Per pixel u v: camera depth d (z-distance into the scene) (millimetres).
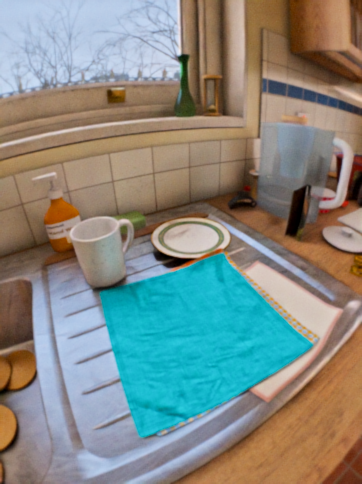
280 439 169
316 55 619
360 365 222
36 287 368
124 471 148
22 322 428
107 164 503
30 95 437
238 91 616
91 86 503
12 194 418
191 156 607
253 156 721
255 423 185
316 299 330
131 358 261
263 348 264
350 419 169
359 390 195
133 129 503
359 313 289
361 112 992
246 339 278
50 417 187
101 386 229
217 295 349
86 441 175
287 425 180
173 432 187
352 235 468
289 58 605
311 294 341
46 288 371
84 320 317
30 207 452
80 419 195
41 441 271
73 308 337
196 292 357
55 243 447
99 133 468
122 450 170
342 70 724
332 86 775
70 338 288
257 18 492
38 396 344
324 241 476
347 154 418
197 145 600
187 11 502
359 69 643
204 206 646
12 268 415
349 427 162
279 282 371
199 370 245
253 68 573
